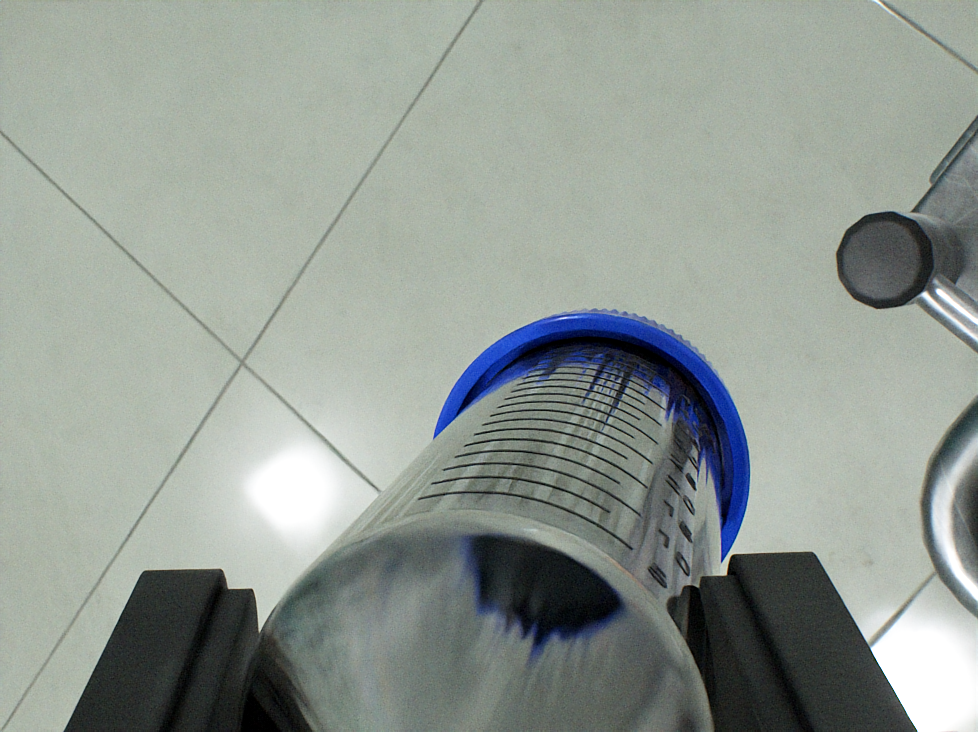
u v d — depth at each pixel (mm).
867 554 1317
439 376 1490
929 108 1260
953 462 497
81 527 1708
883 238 410
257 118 1558
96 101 1648
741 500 177
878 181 1285
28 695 1766
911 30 1261
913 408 1288
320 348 1548
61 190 1682
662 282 1380
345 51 1505
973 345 412
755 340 1346
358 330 1526
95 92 1648
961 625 1285
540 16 1410
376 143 1499
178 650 94
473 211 1458
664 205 1373
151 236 1630
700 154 1353
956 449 497
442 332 1484
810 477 1334
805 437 1333
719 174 1347
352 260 1522
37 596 1746
